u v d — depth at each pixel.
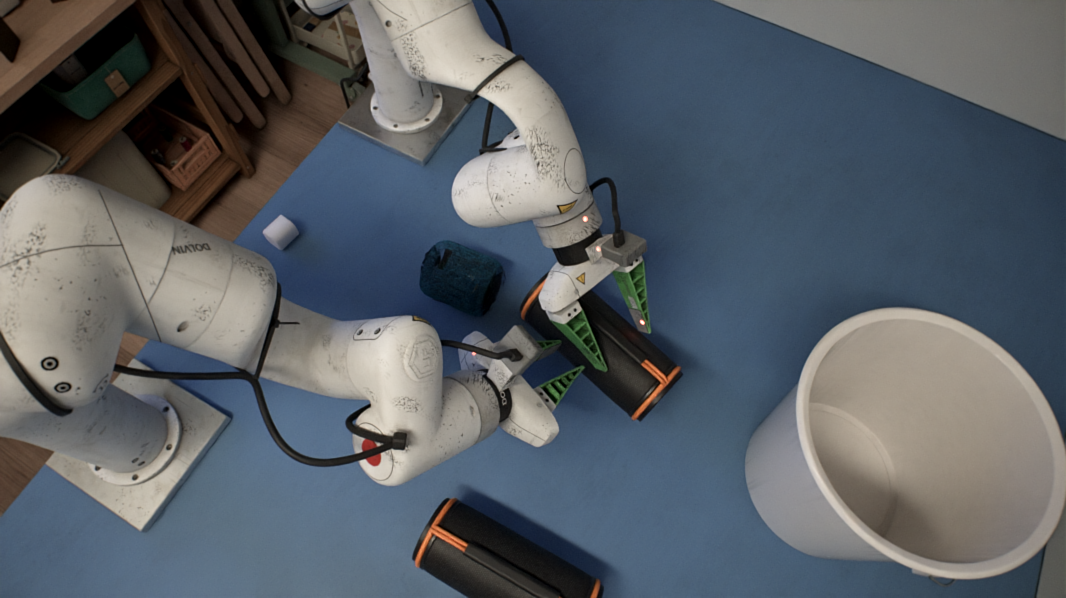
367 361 0.538
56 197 0.368
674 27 1.244
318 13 0.557
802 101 1.169
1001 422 0.701
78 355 0.351
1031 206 1.080
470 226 1.040
